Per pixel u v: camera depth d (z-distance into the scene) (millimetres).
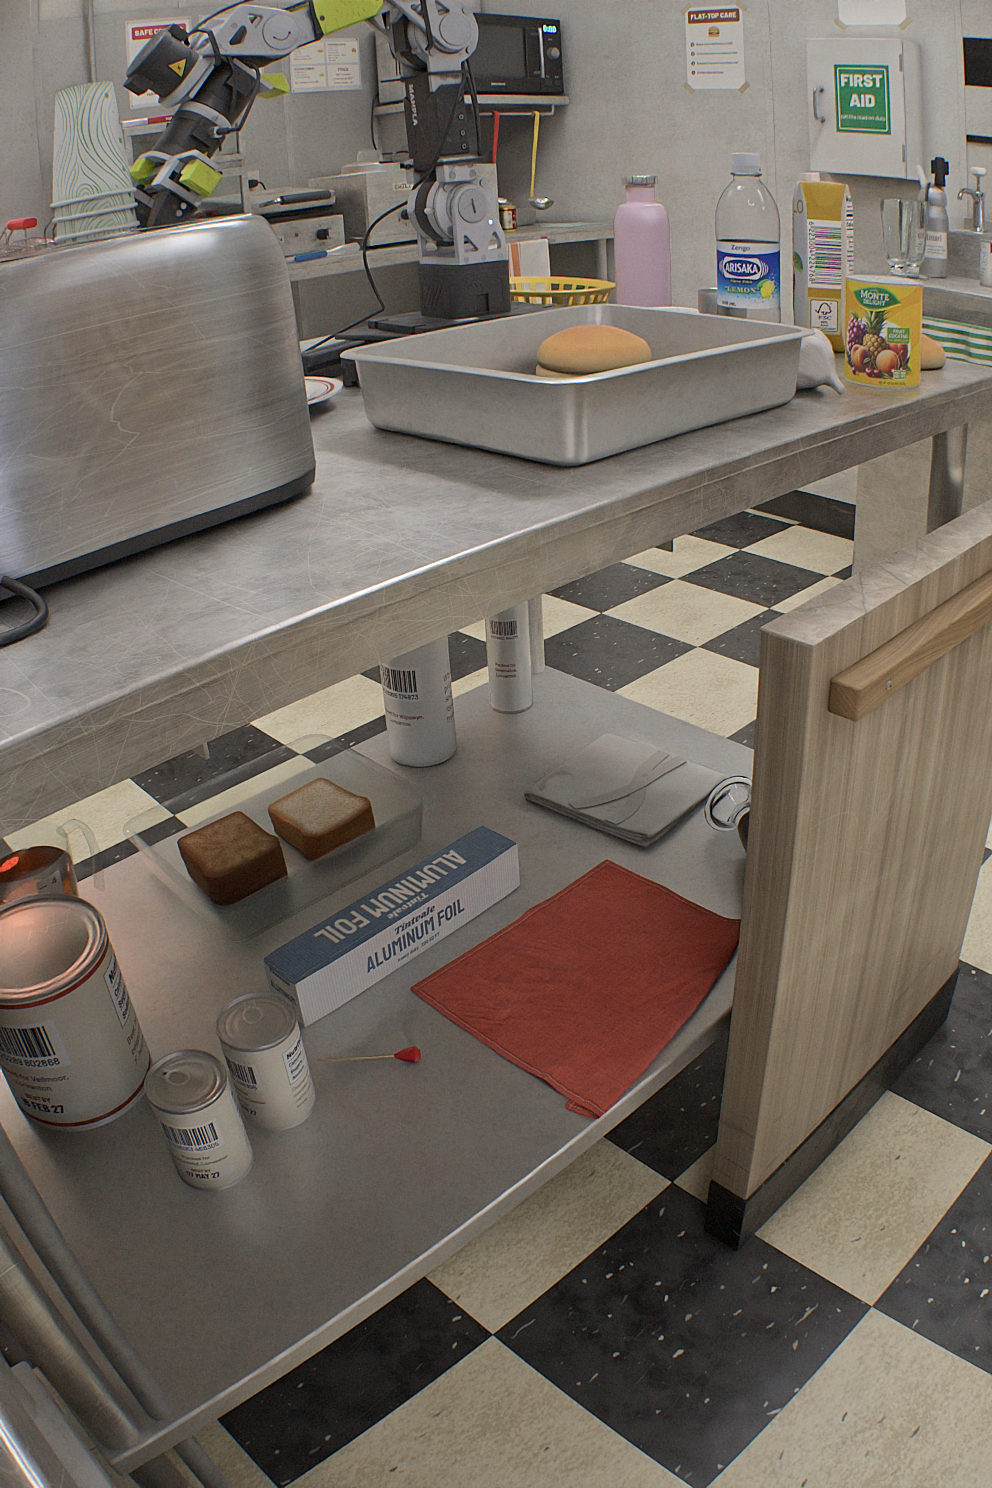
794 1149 1177
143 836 1994
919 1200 1195
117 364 567
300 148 3090
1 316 511
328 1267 835
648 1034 1053
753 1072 1031
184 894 1253
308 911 1266
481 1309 1120
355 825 1365
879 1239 1154
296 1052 953
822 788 888
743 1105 1062
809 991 1023
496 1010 1108
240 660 513
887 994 1215
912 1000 1305
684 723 1606
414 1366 1053
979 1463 865
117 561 627
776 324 884
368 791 1489
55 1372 600
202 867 1259
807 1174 1242
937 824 1140
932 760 1063
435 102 978
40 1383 496
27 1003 883
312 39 874
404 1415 997
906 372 945
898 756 990
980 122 2330
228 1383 730
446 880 1206
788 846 891
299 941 1123
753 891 941
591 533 668
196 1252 845
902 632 903
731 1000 1099
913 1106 1332
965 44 2244
